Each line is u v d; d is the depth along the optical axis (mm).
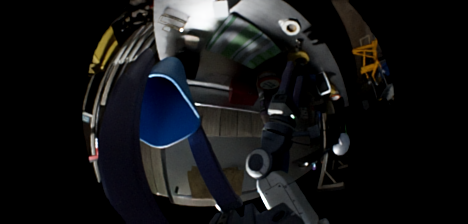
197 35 220
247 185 589
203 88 610
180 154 476
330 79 393
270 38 256
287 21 160
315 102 793
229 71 464
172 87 124
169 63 61
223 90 666
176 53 298
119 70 352
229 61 391
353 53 435
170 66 56
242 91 497
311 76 366
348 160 1286
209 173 71
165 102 105
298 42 226
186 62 350
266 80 445
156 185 429
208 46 267
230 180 446
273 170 162
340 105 864
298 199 92
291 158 811
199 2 109
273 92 676
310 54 279
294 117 200
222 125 792
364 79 730
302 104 726
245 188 578
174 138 79
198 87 598
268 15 165
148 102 78
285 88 189
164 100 106
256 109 740
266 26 209
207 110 769
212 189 65
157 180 452
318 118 1232
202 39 245
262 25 207
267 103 611
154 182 431
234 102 534
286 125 177
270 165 159
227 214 50
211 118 769
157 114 88
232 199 60
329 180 1084
